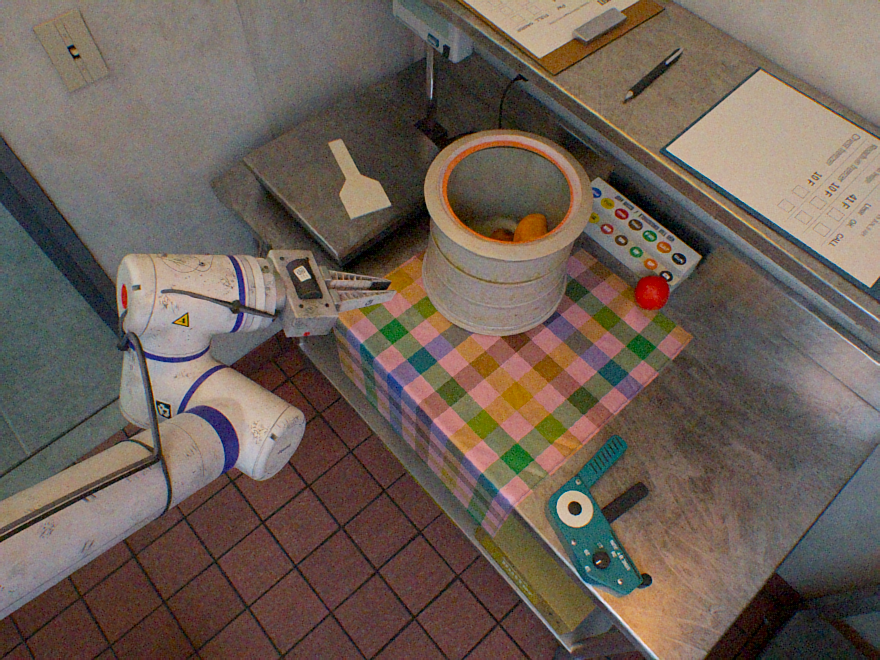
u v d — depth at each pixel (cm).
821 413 109.8
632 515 100.7
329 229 116.9
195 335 78.9
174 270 75.6
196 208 142.5
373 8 138.4
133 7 103.6
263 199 129.1
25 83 100.2
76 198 120.2
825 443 107.2
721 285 120.8
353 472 192.3
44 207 115.3
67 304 217.3
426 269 118.3
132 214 131.6
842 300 72.4
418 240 125.1
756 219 76.6
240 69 125.7
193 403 78.6
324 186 121.7
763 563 97.8
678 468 104.5
